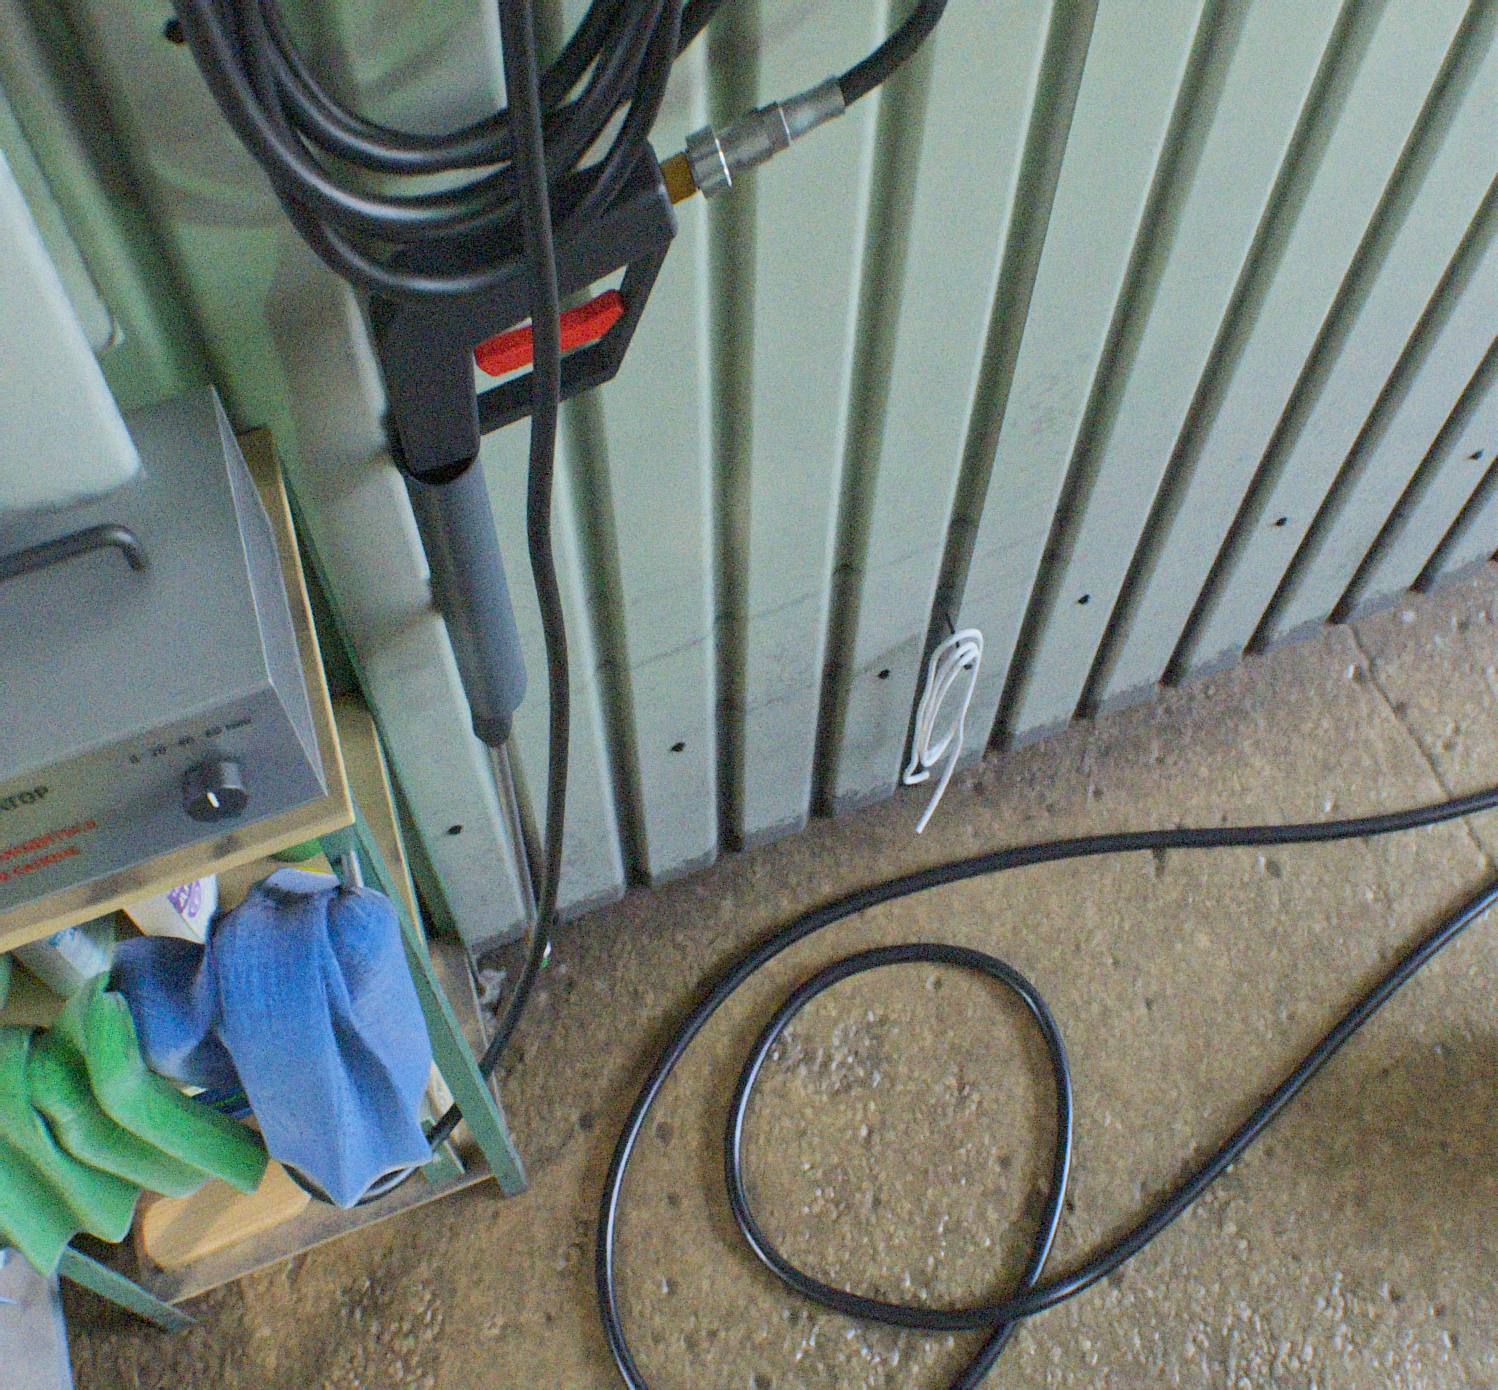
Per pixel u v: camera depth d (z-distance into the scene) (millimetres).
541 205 799
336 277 991
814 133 1035
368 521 1192
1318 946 1933
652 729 1623
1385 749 2019
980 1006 1909
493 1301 1796
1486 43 1211
